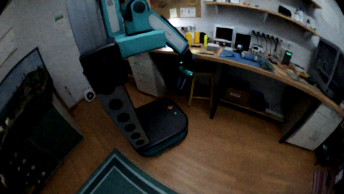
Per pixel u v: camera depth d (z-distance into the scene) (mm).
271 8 546
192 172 787
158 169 831
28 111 366
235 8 792
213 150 922
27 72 605
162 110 1030
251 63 644
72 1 149
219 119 1199
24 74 521
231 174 709
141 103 1531
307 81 405
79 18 199
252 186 564
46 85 614
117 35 548
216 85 1569
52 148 619
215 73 1460
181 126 873
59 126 711
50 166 552
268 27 701
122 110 477
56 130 679
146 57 1159
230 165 776
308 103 495
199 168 807
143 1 349
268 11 508
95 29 252
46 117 569
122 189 666
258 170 659
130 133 592
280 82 930
